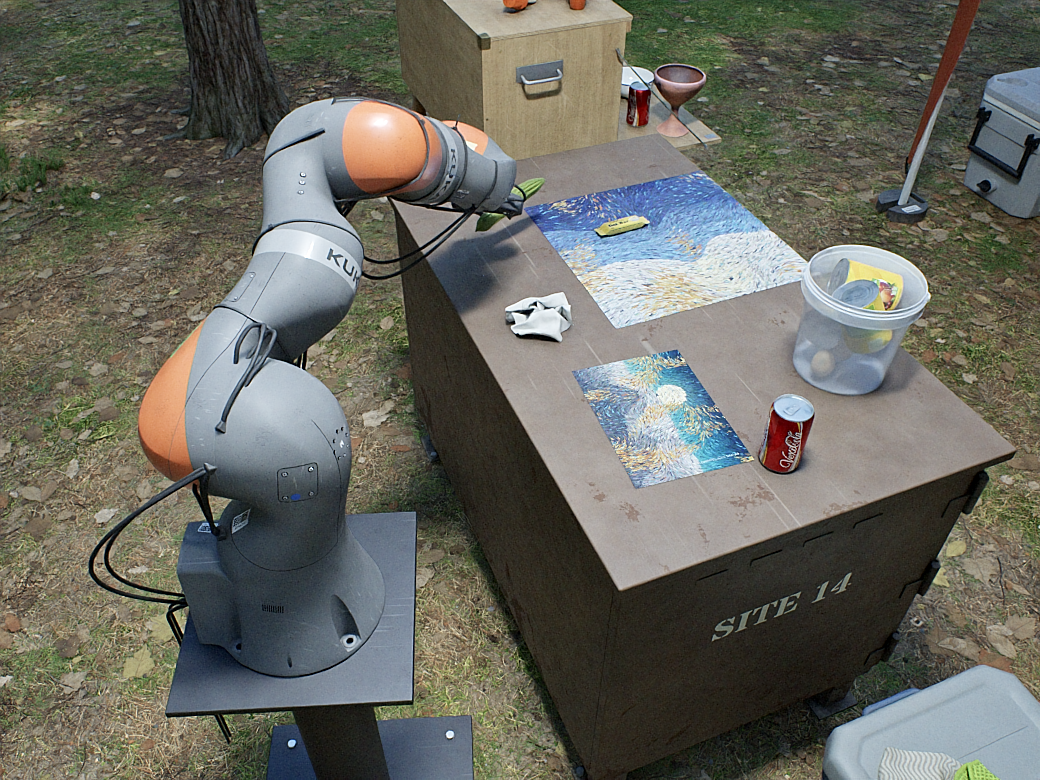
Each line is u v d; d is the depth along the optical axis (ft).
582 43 7.268
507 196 5.091
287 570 3.575
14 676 6.843
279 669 3.881
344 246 3.554
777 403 4.465
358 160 3.695
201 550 3.808
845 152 13.165
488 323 5.563
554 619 5.553
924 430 4.849
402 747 6.397
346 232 3.588
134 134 13.690
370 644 4.030
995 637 7.077
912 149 11.309
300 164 3.725
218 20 12.473
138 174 12.743
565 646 5.470
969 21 10.018
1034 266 10.958
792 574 4.796
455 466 7.311
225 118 13.328
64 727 6.538
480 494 6.669
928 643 7.040
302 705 3.809
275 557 3.515
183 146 13.373
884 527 4.855
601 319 5.590
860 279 4.774
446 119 8.413
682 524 4.371
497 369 5.237
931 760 4.775
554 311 5.387
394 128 3.687
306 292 3.432
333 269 3.497
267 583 3.614
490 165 4.768
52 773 6.282
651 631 4.599
